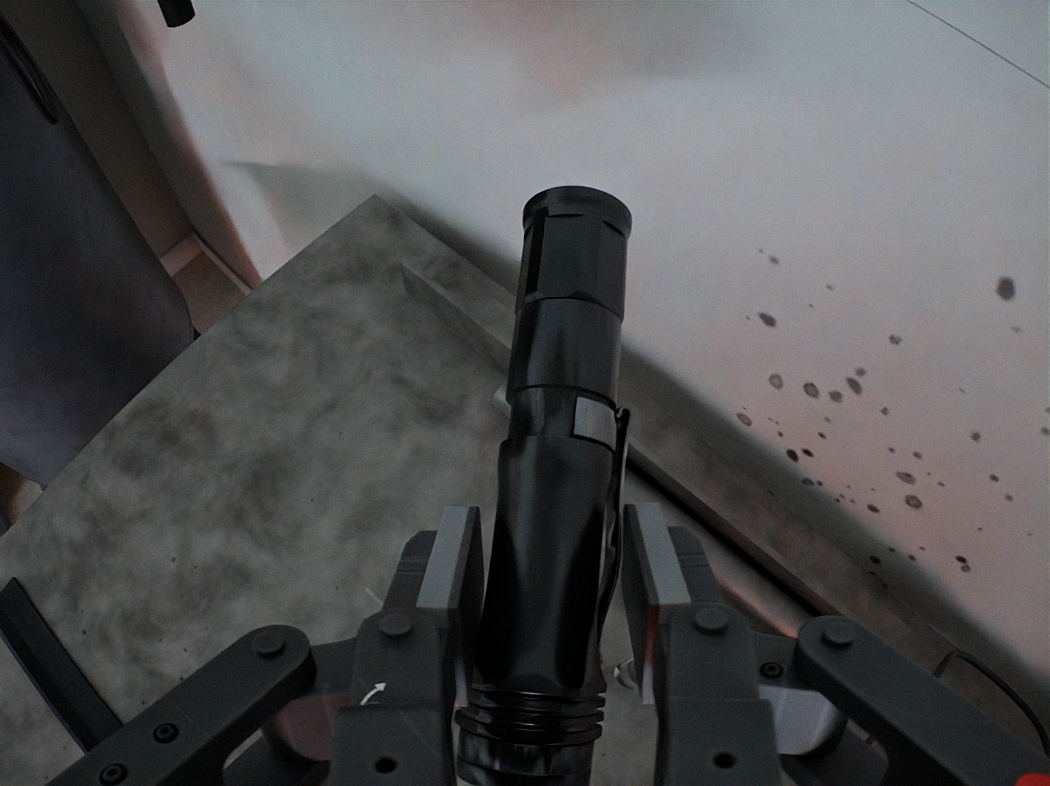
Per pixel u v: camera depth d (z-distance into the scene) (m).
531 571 0.117
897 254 0.255
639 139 0.321
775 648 0.089
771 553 0.380
